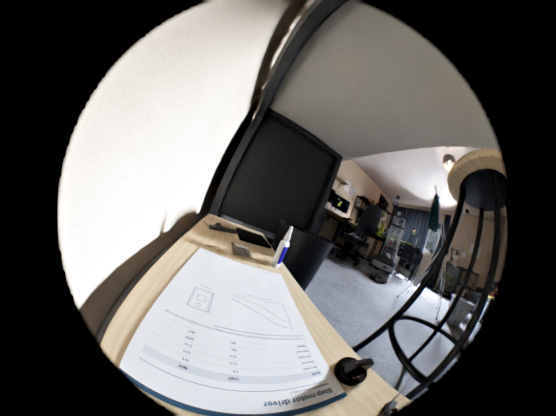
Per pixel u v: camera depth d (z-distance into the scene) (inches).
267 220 30.31
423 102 6.71
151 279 4.27
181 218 14.28
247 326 5.04
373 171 128.50
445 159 36.90
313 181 32.76
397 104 10.32
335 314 19.11
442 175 58.18
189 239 10.82
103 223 2.15
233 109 14.20
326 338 5.63
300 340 5.11
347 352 4.48
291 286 11.18
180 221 14.20
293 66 12.04
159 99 2.87
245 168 26.74
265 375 2.59
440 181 65.12
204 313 4.58
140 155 3.77
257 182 28.14
